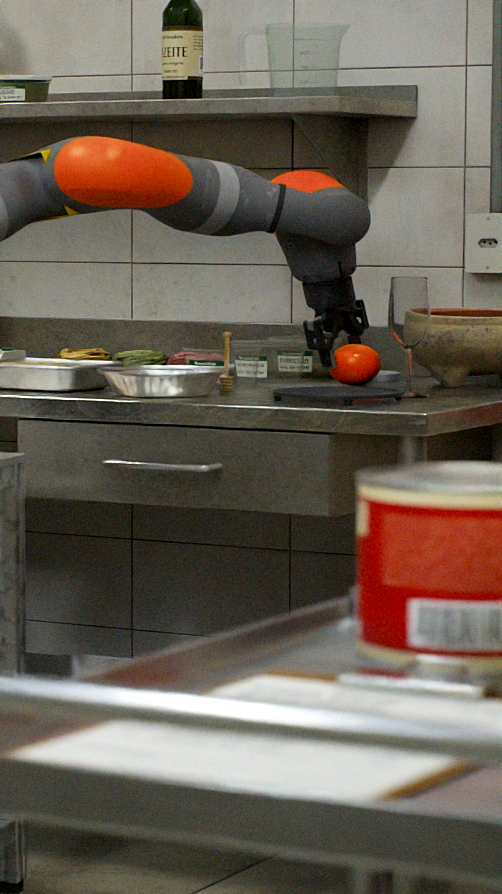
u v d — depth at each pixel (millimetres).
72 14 4432
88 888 3710
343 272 3896
